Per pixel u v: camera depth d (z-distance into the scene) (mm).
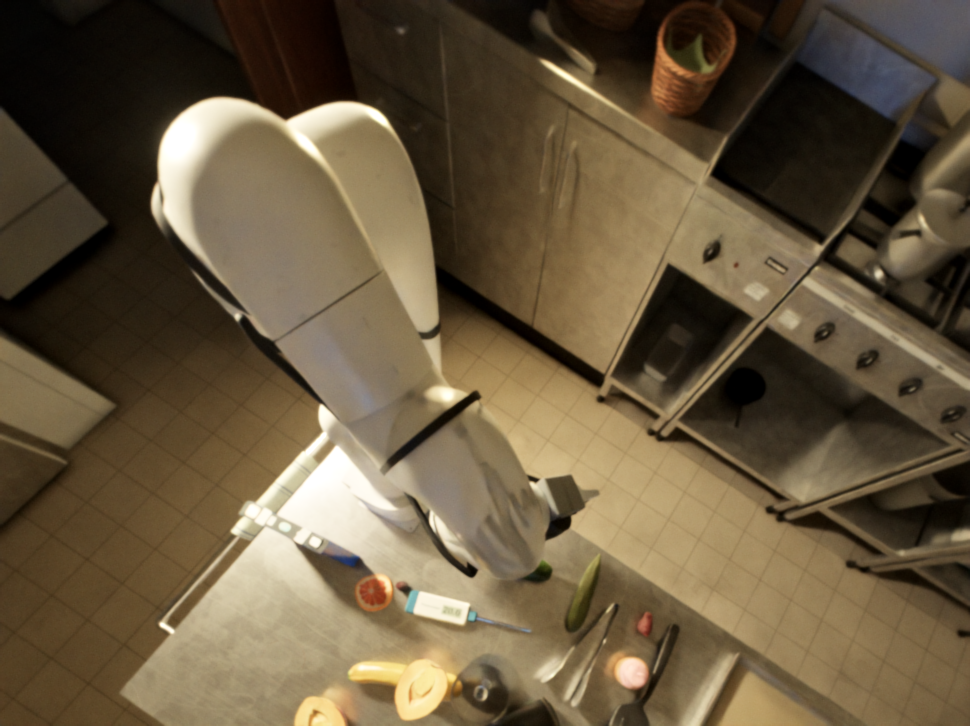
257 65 1064
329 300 154
